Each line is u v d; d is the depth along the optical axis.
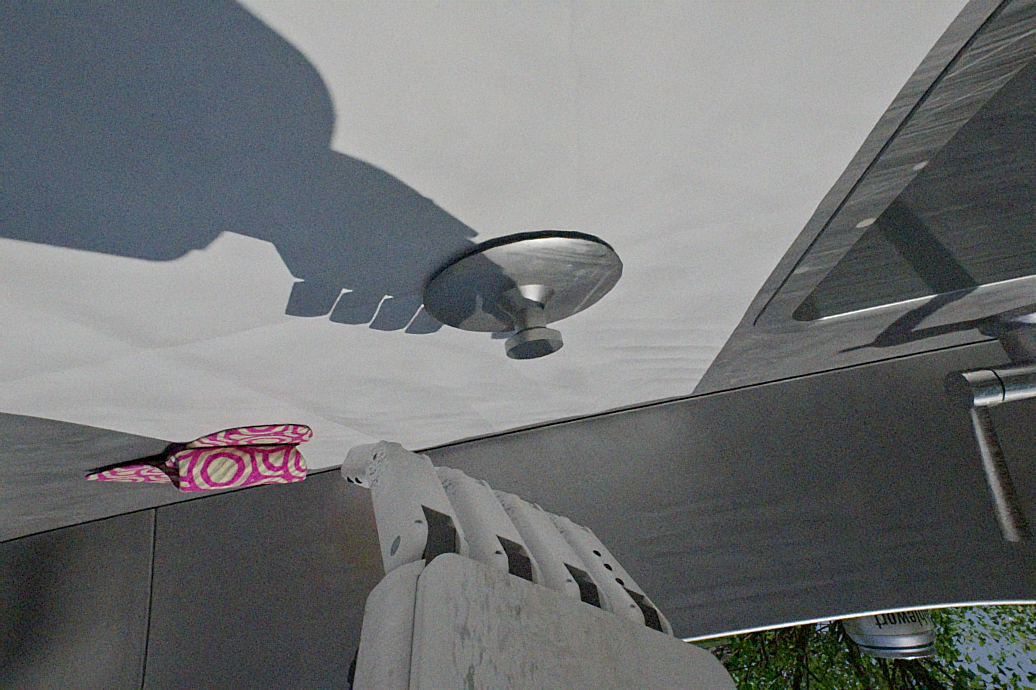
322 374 0.278
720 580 0.457
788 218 0.211
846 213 0.215
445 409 0.392
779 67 0.137
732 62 0.132
